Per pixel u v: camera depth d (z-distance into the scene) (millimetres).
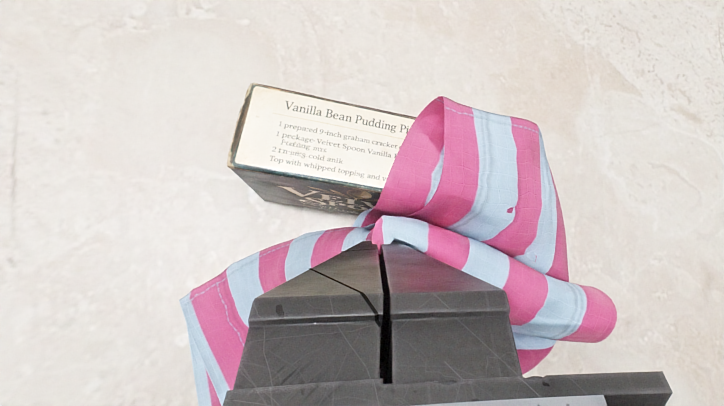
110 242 252
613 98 328
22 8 265
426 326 105
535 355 247
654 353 299
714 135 339
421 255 159
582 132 318
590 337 220
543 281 213
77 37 267
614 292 302
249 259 246
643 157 324
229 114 275
